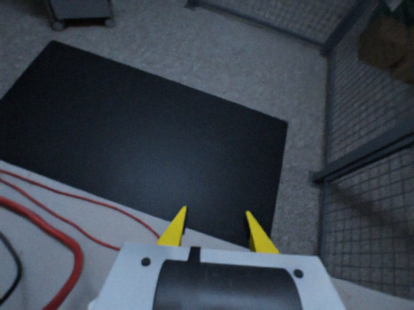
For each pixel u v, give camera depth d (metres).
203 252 0.154
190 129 1.387
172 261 0.124
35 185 0.386
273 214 1.253
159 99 1.439
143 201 1.177
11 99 1.289
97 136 1.279
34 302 0.321
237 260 0.149
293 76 1.706
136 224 0.386
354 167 1.060
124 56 1.541
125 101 1.397
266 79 1.651
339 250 1.230
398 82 1.877
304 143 1.477
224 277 0.112
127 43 1.591
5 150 1.170
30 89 1.333
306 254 1.196
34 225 0.361
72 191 0.391
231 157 1.353
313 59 1.819
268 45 1.802
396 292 1.182
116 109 1.365
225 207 1.229
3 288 0.321
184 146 1.336
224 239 1.162
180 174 1.265
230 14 1.886
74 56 1.475
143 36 1.640
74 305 0.328
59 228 0.365
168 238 0.195
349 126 1.595
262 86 1.618
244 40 1.783
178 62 1.590
